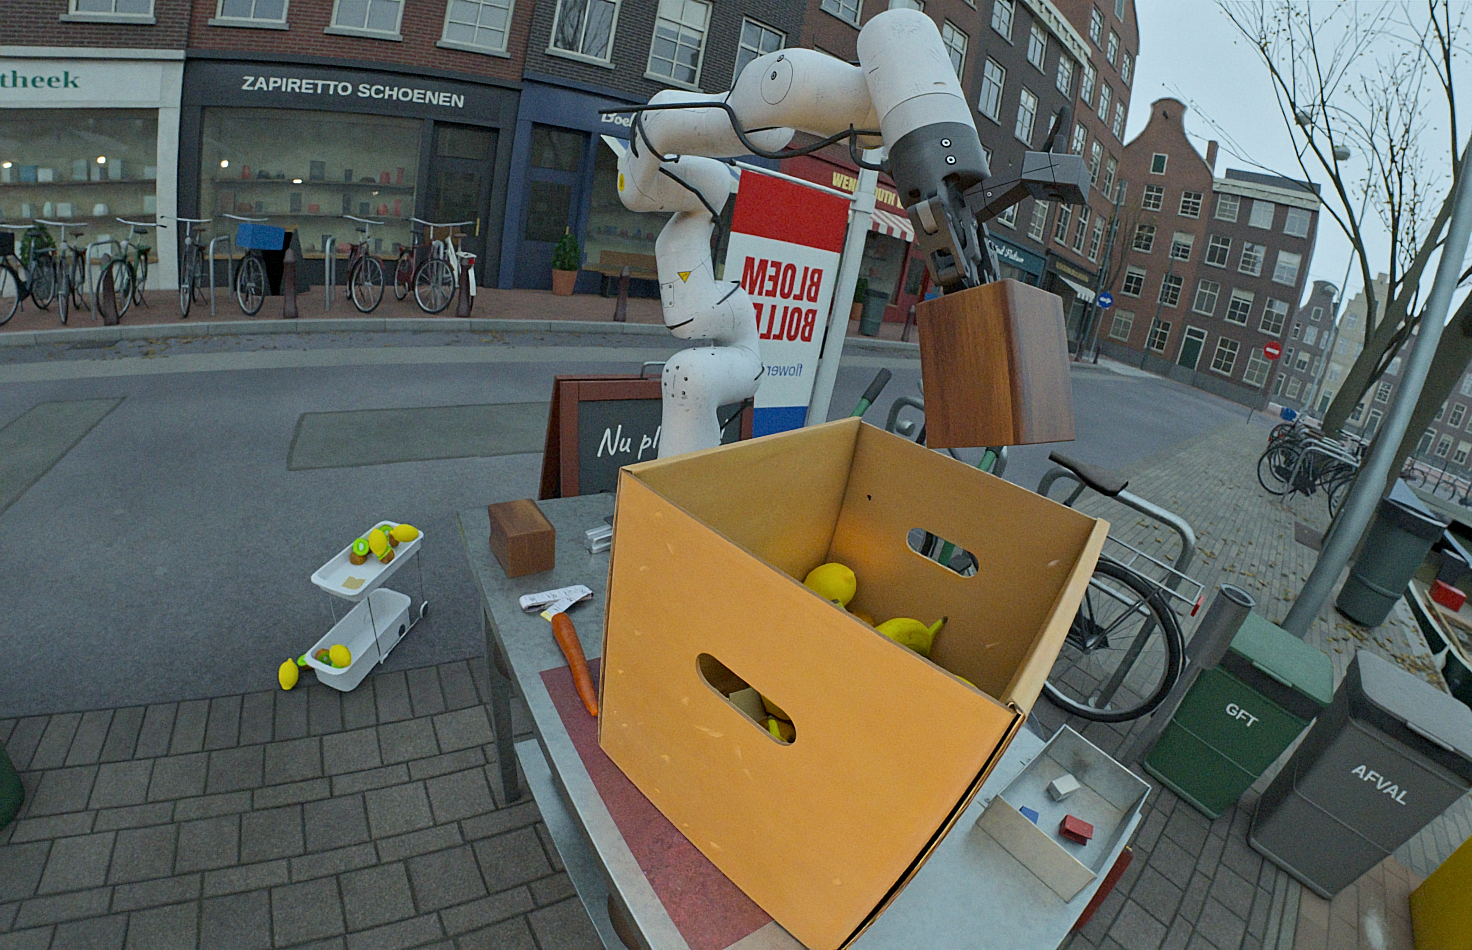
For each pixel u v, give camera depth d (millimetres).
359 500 2335
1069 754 548
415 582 1905
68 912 517
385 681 1435
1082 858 427
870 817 288
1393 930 715
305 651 1436
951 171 350
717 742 381
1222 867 1042
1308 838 941
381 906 829
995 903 387
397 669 1493
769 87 428
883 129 392
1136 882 1050
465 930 842
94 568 1371
